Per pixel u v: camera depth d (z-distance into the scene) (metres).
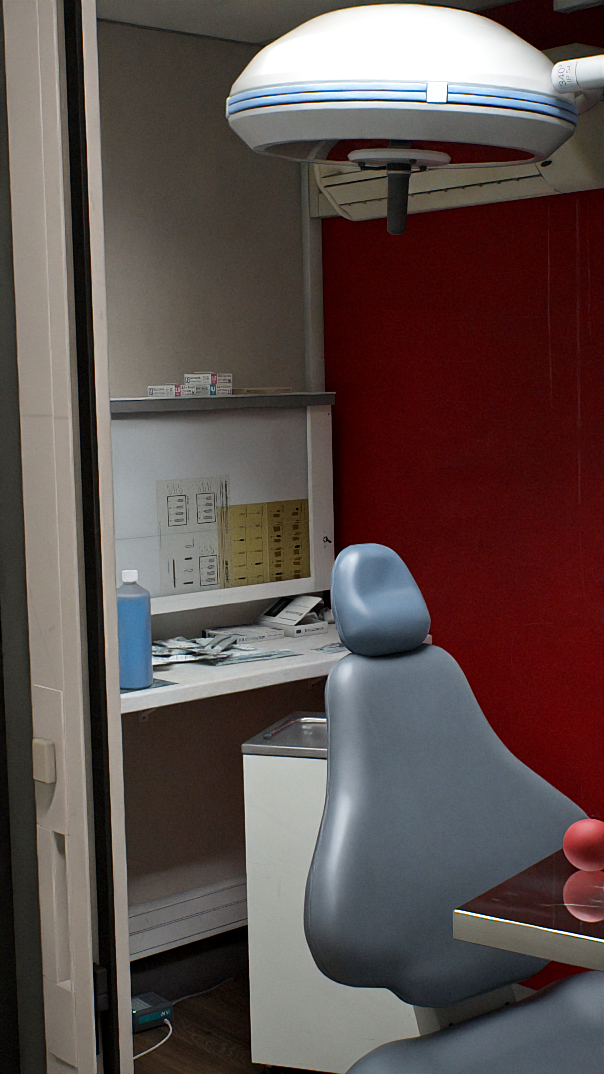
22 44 0.867
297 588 4.072
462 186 3.595
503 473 3.771
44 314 0.873
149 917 3.911
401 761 2.471
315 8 3.655
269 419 3.993
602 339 3.514
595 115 3.333
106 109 3.748
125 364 3.828
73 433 0.883
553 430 3.643
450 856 2.446
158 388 3.803
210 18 3.729
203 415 3.853
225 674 3.513
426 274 3.909
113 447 3.683
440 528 3.946
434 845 2.438
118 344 3.811
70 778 0.893
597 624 3.592
